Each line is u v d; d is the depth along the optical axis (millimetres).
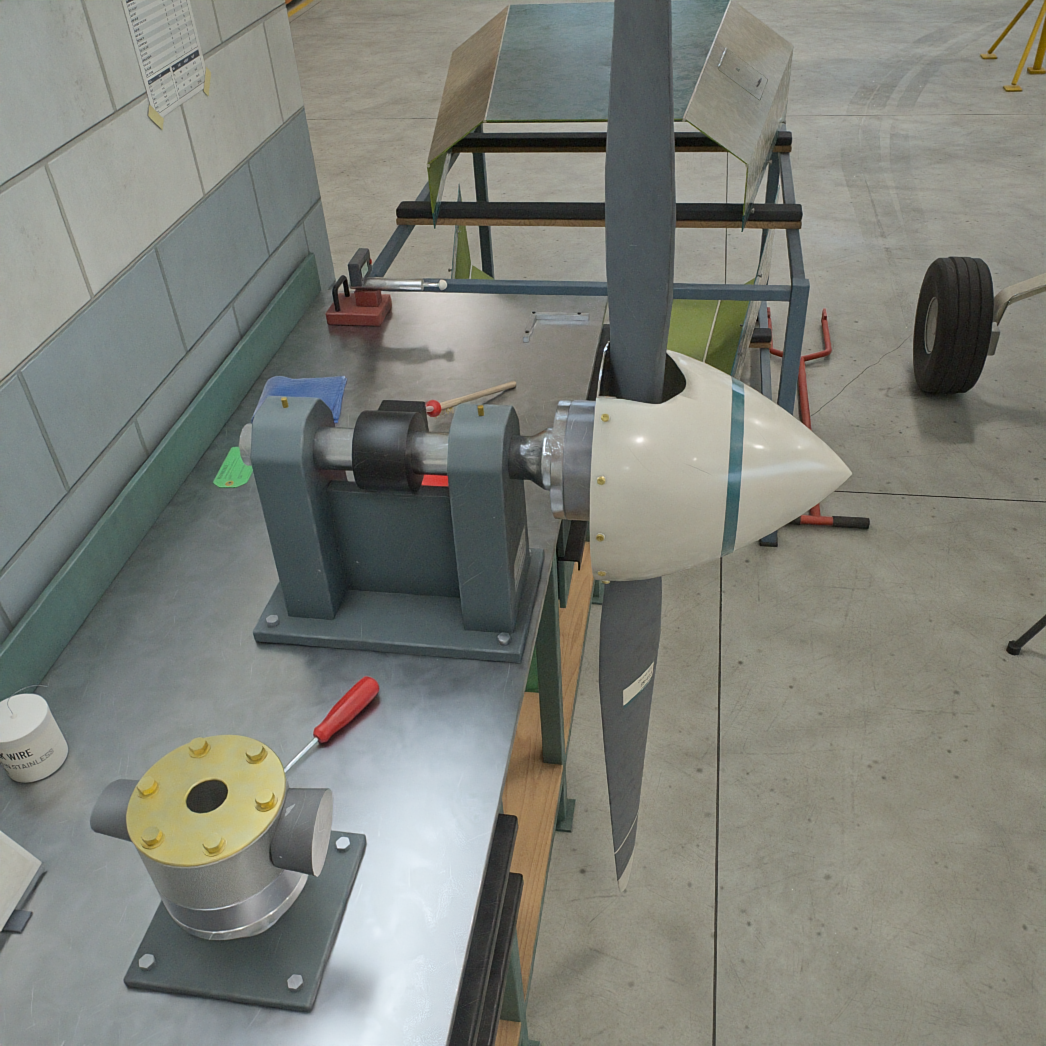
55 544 1419
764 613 2619
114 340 1533
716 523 1141
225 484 1712
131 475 1602
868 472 3074
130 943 1061
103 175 1480
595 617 2642
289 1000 991
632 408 1111
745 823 2127
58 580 1397
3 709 1222
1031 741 2252
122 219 1535
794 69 6556
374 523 1364
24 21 1291
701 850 2082
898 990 1834
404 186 5253
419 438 1268
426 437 1268
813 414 3343
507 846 1185
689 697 2409
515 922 1256
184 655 1395
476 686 1319
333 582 1391
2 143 1264
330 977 1019
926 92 6016
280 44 2057
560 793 2019
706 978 1871
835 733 2300
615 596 1335
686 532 1138
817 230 4518
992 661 2445
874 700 2370
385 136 5930
